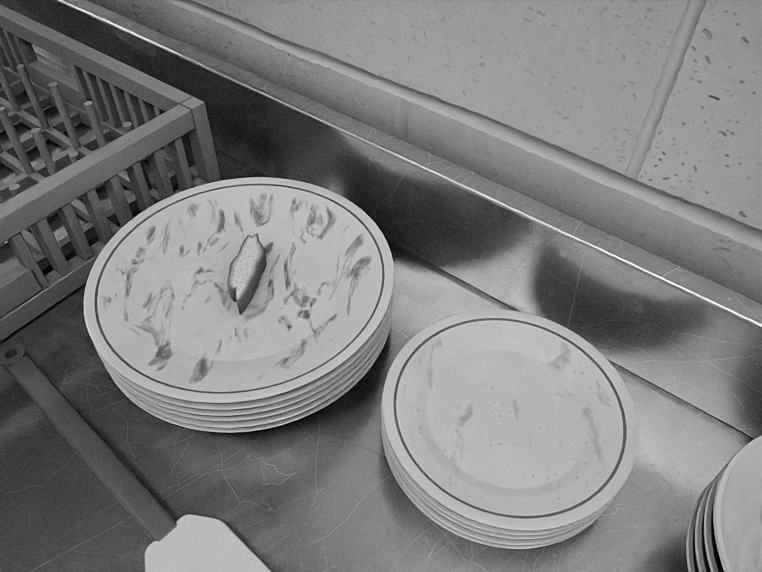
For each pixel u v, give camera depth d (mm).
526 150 470
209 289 483
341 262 501
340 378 439
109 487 414
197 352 443
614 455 391
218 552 386
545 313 506
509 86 447
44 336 506
